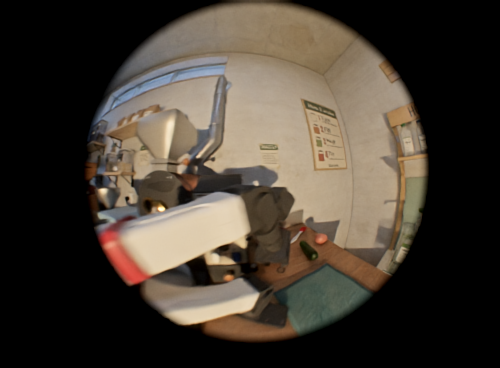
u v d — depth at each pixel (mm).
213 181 270
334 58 599
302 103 773
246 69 708
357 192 779
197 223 77
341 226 780
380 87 312
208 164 599
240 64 703
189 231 70
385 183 462
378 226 458
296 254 358
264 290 116
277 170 678
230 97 657
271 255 181
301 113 763
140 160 486
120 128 301
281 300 143
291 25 339
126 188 432
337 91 835
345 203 803
